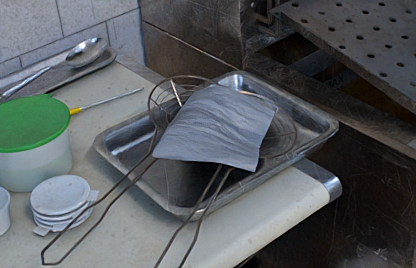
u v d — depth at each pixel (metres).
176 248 0.977
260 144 1.131
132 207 1.056
